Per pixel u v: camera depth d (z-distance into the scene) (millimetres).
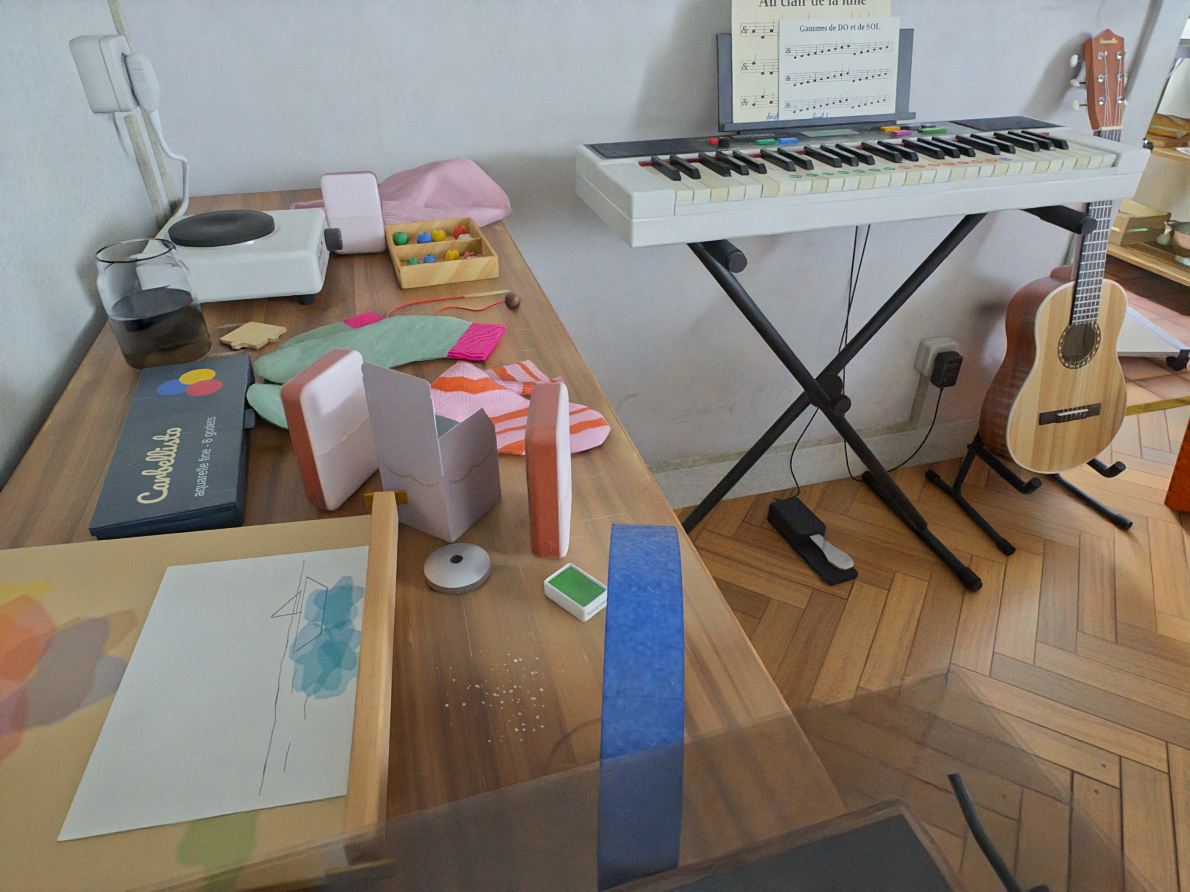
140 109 1006
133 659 350
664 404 1529
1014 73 1356
